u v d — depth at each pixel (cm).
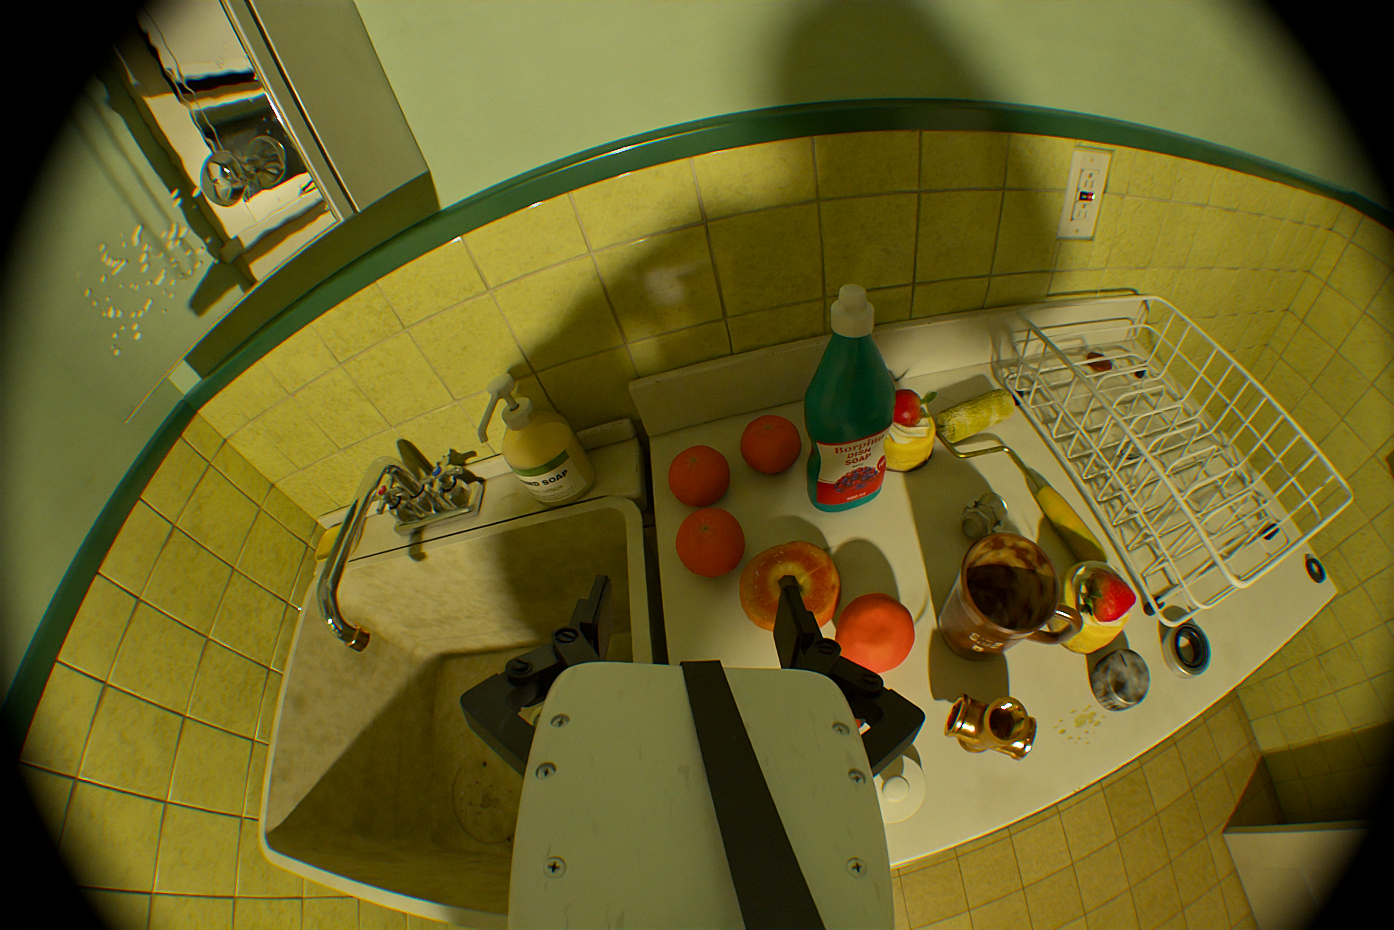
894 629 29.8
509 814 56.6
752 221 36.9
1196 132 24.2
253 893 23.9
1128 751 22.4
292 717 40.6
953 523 39.2
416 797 56.3
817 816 8.7
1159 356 54.6
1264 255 35.1
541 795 8.8
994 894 66.2
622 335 45.1
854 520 41.9
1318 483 43.8
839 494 40.0
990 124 28.6
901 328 46.2
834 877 7.1
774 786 9.5
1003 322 46.1
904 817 24.6
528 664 14.9
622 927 5.9
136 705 20.8
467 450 53.6
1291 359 46.3
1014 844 72.4
